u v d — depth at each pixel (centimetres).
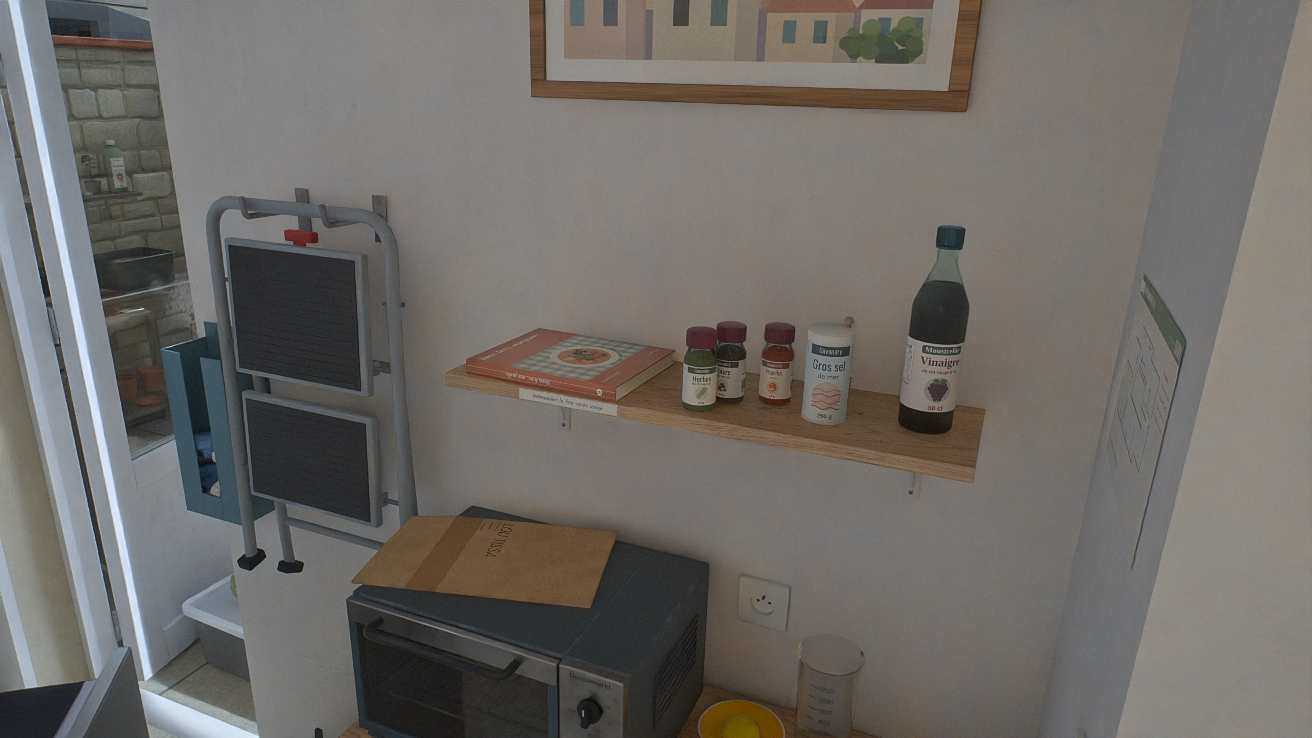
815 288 118.2
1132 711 68.8
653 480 138.0
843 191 112.9
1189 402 63.6
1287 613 62.2
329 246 150.8
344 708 187.3
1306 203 54.7
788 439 103.5
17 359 227.5
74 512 245.0
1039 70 100.0
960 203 107.6
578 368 118.1
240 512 161.7
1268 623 62.9
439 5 128.6
